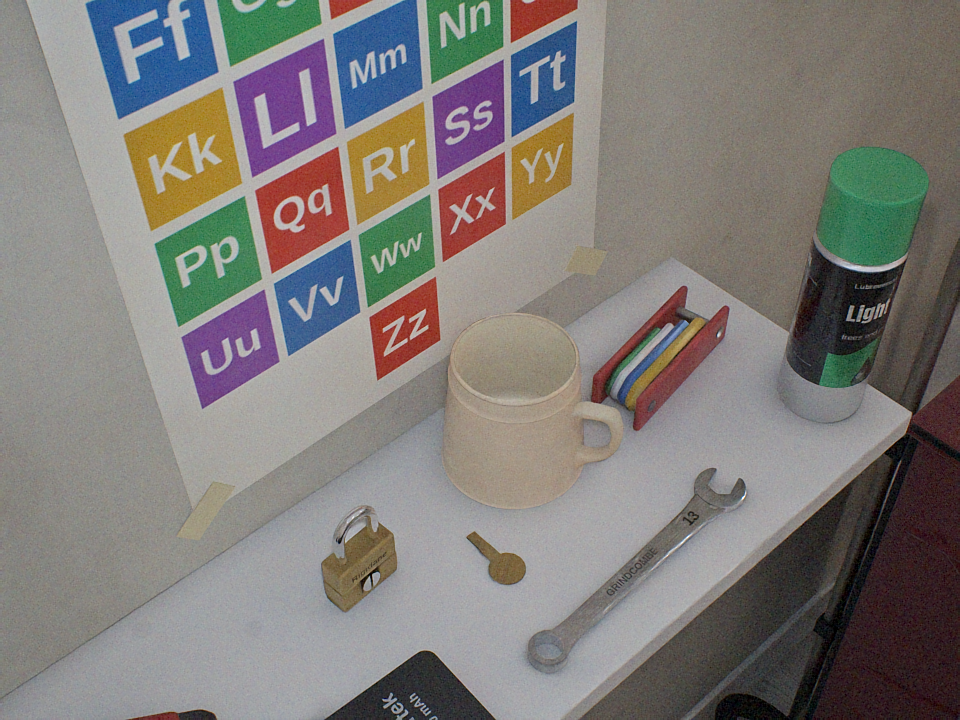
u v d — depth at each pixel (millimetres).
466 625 653
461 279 701
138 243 524
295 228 586
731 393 769
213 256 559
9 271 488
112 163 493
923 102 1018
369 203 612
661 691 1423
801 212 970
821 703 1437
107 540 616
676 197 821
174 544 654
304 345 638
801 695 1491
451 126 623
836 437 743
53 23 441
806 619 1679
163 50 480
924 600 1196
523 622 654
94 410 561
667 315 788
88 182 490
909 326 1318
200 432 619
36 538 580
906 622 1234
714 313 820
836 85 893
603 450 695
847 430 747
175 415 599
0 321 498
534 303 771
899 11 898
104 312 533
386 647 644
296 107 544
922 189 637
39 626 616
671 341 765
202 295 568
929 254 1235
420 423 753
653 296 831
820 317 697
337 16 531
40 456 553
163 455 610
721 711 1543
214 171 532
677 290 795
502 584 671
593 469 727
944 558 1145
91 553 613
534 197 706
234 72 510
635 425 743
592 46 665
